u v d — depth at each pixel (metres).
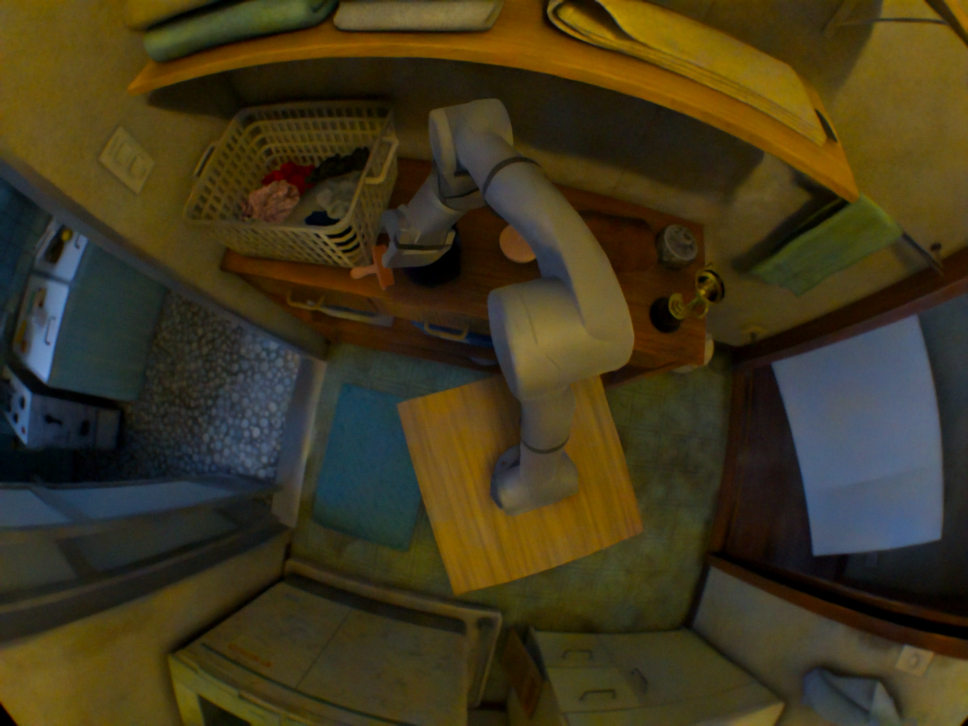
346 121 0.636
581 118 0.586
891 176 0.377
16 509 0.234
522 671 1.005
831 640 0.508
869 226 0.446
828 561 1.312
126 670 0.297
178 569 0.635
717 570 1.218
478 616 1.233
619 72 0.274
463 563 0.571
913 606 0.322
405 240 0.490
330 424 1.414
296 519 1.315
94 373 1.041
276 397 1.426
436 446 0.615
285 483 1.343
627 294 0.730
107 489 0.635
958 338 0.797
